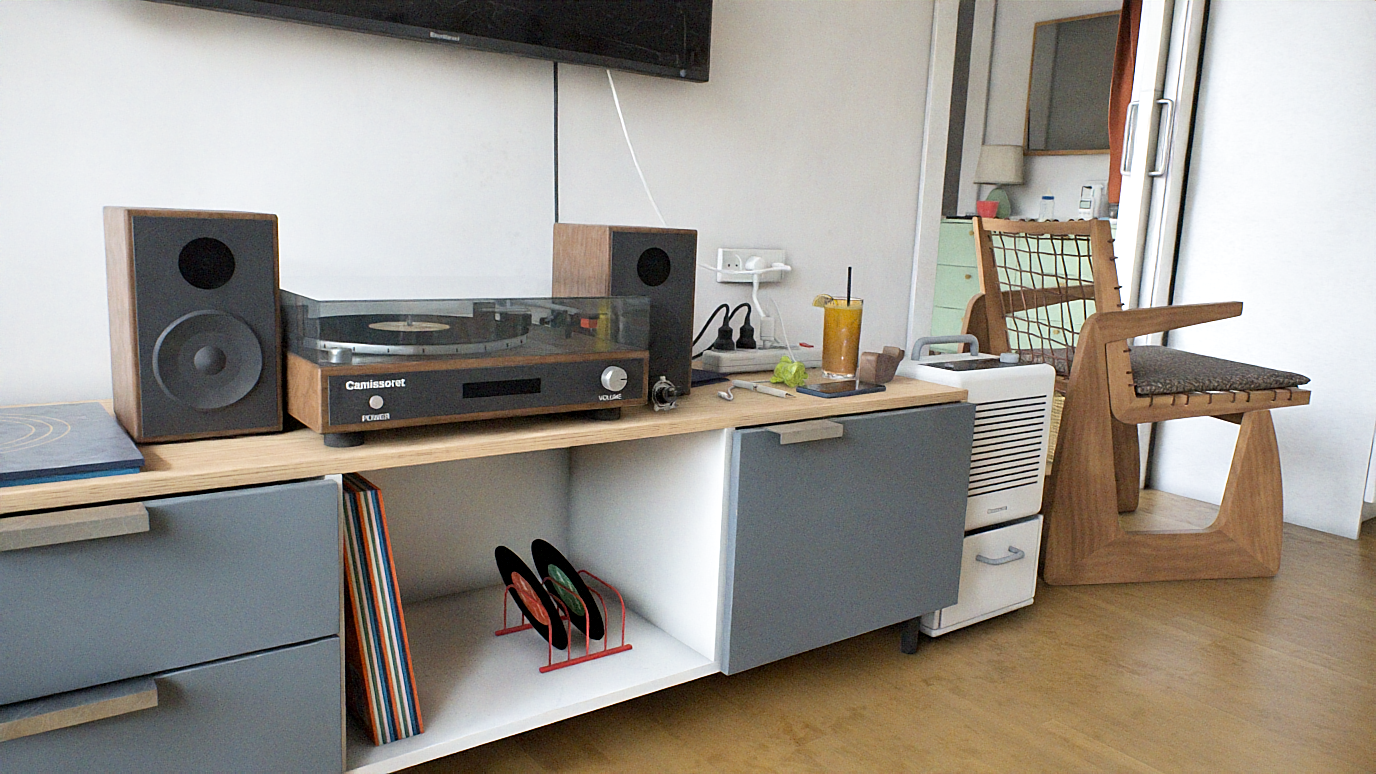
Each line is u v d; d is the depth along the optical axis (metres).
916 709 1.532
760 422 1.381
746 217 1.884
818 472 1.439
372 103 1.430
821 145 1.970
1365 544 2.493
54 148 1.209
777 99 1.883
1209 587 2.132
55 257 1.228
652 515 1.504
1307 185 2.567
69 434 1.015
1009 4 5.059
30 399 1.236
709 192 1.821
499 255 1.588
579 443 1.205
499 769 1.317
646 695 1.538
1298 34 2.562
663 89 1.725
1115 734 1.483
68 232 1.232
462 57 1.499
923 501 1.598
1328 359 2.554
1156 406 2.081
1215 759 1.424
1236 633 1.887
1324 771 1.405
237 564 0.965
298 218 1.394
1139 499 2.825
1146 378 2.093
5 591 0.852
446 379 1.101
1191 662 1.748
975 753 1.411
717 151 1.817
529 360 1.162
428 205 1.504
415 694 1.162
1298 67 2.567
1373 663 1.779
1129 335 2.032
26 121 1.188
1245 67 2.671
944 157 2.179
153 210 1.005
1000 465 1.805
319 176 1.402
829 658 1.699
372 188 1.449
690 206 1.800
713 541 1.383
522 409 1.167
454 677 1.320
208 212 1.036
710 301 1.864
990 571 1.836
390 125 1.450
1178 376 2.119
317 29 1.369
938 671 1.668
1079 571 2.105
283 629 1.003
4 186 1.185
